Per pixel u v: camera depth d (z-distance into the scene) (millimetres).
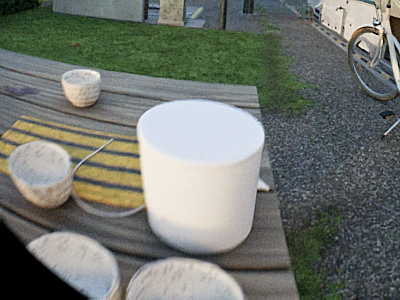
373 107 2499
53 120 442
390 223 1083
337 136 1978
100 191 303
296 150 1775
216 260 239
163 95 668
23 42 2890
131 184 338
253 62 3604
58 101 518
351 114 2350
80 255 169
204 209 237
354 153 1752
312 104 2522
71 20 4512
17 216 195
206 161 234
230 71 3196
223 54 3809
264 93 2689
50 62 715
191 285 181
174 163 230
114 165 369
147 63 3088
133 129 493
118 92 638
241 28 5608
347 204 1253
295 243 984
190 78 2846
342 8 5524
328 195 1330
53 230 210
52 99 518
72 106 516
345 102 2598
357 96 2750
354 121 2221
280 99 2584
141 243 240
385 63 3880
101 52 3181
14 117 399
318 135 1985
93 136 429
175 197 235
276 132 1994
